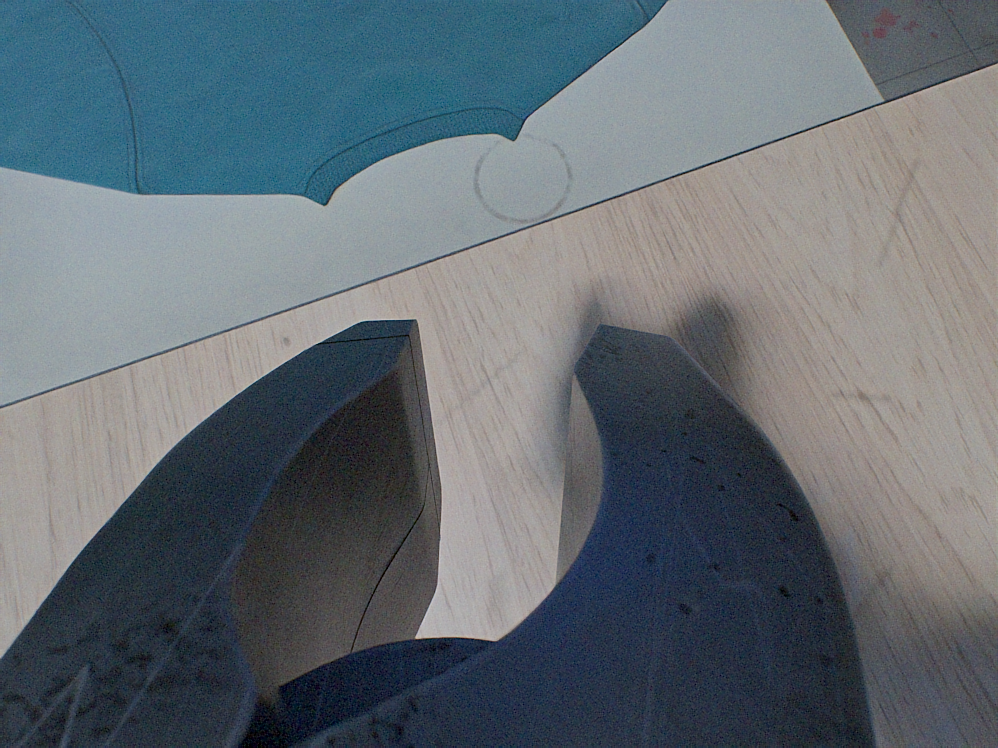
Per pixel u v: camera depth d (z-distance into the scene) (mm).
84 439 278
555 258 284
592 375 81
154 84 413
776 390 263
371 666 55
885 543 246
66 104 414
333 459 73
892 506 249
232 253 384
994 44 1269
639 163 381
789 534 52
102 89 415
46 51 425
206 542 52
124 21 427
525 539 255
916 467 252
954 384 259
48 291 386
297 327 285
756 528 53
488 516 258
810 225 280
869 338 266
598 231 286
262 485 58
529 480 261
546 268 284
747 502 56
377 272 375
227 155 396
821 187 284
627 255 282
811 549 51
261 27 419
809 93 384
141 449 275
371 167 393
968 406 256
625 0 404
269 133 398
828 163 287
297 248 382
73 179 401
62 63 422
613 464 61
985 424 254
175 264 385
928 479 251
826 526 249
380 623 100
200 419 277
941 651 236
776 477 60
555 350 274
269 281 378
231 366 282
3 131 411
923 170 283
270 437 66
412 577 111
